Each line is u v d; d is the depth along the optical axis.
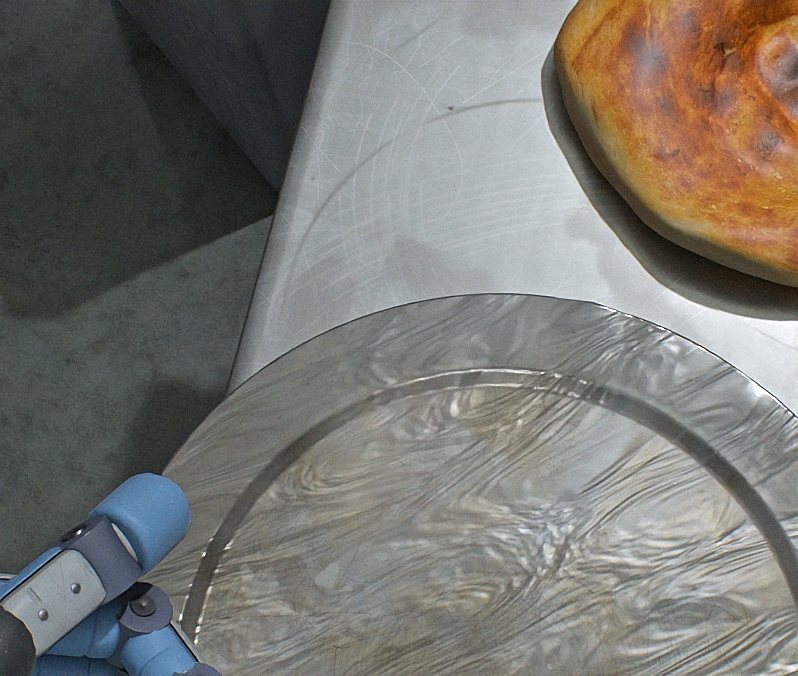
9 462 1.771
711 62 0.881
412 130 0.914
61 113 1.875
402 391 0.714
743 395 0.700
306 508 0.706
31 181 1.855
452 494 0.704
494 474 0.705
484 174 0.905
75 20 1.904
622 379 0.707
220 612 0.697
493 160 0.907
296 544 0.702
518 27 0.926
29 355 1.801
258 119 1.629
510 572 0.694
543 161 0.905
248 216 1.828
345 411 0.712
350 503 0.706
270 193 1.834
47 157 1.861
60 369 1.795
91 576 0.355
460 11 0.931
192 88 1.849
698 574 0.689
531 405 0.712
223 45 1.500
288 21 1.485
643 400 0.704
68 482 1.761
